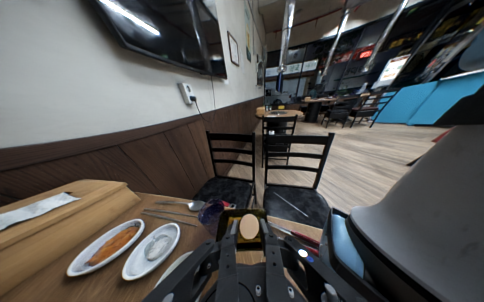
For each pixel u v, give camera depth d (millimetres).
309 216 594
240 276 75
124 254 303
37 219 299
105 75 478
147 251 295
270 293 59
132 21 499
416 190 101
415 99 2741
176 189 785
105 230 359
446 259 93
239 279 74
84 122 438
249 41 2232
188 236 313
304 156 733
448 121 93
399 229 107
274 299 57
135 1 516
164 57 596
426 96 2648
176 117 738
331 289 71
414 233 101
